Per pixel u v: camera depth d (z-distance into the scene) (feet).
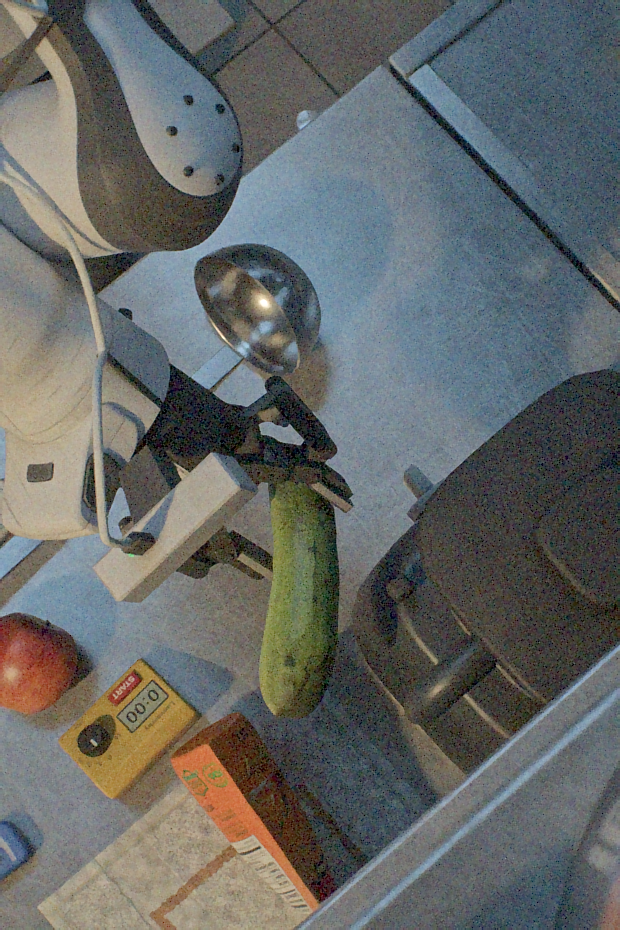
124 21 2.797
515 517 2.880
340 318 4.343
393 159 4.423
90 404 3.038
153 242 2.871
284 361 4.251
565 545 2.781
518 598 2.856
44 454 3.098
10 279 2.894
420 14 7.675
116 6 2.792
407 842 2.486
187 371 4.321
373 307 4.347
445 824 2.490
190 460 3.226
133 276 4.372
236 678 4.170
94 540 4.241
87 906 4.057
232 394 4.308
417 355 4.321
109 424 3.059
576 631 2.842
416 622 3.632
